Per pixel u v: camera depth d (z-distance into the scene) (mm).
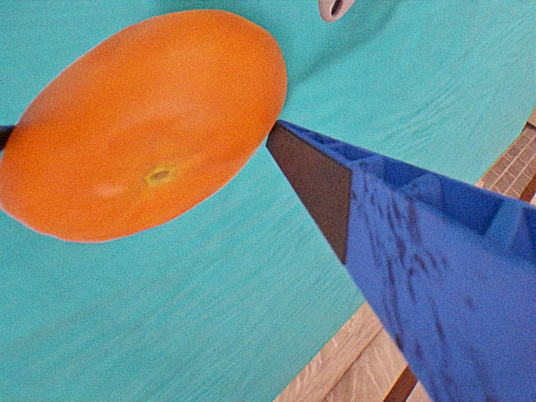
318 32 104
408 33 146
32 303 78
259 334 187
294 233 158
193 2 71
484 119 354
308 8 96
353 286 289
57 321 85
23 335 80
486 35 225
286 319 207
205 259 118
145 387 129
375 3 118
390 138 189
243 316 161
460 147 334
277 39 93
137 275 97
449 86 220
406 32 144
